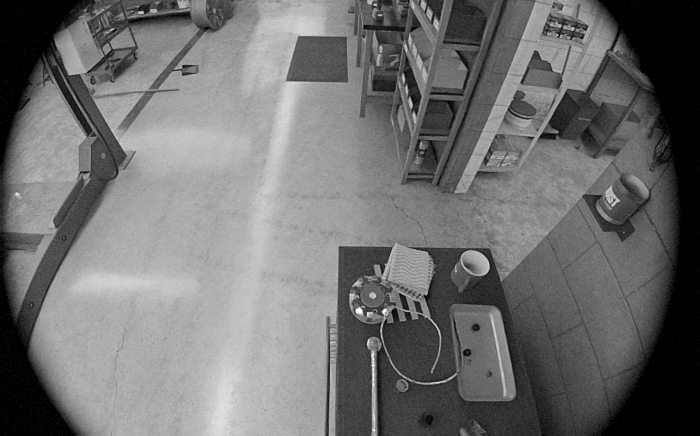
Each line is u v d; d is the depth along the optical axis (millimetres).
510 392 669
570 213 1014
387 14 2485
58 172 2473
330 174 2491
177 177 2436
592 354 863
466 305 795
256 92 3289
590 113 2622
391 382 706
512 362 733
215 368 1548
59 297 1738
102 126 2240
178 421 1373
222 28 4607
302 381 1527
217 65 3727
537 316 1178
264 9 5229
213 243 2044
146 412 1385
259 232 2110
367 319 774
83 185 2091
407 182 2452
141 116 3004
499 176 2529
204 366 1551
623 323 753
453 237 2119
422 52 1977
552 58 2578
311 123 2933
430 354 748
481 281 879
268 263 1958
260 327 1698
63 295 1749
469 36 1571
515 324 1335
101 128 2231
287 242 2063
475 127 1883
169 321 1696
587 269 923
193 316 1722
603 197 757
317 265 1956
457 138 2083
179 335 1648
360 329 786
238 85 3389
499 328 768
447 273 894
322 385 1517
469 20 1502
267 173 2482
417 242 2086
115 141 2416
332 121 2962
